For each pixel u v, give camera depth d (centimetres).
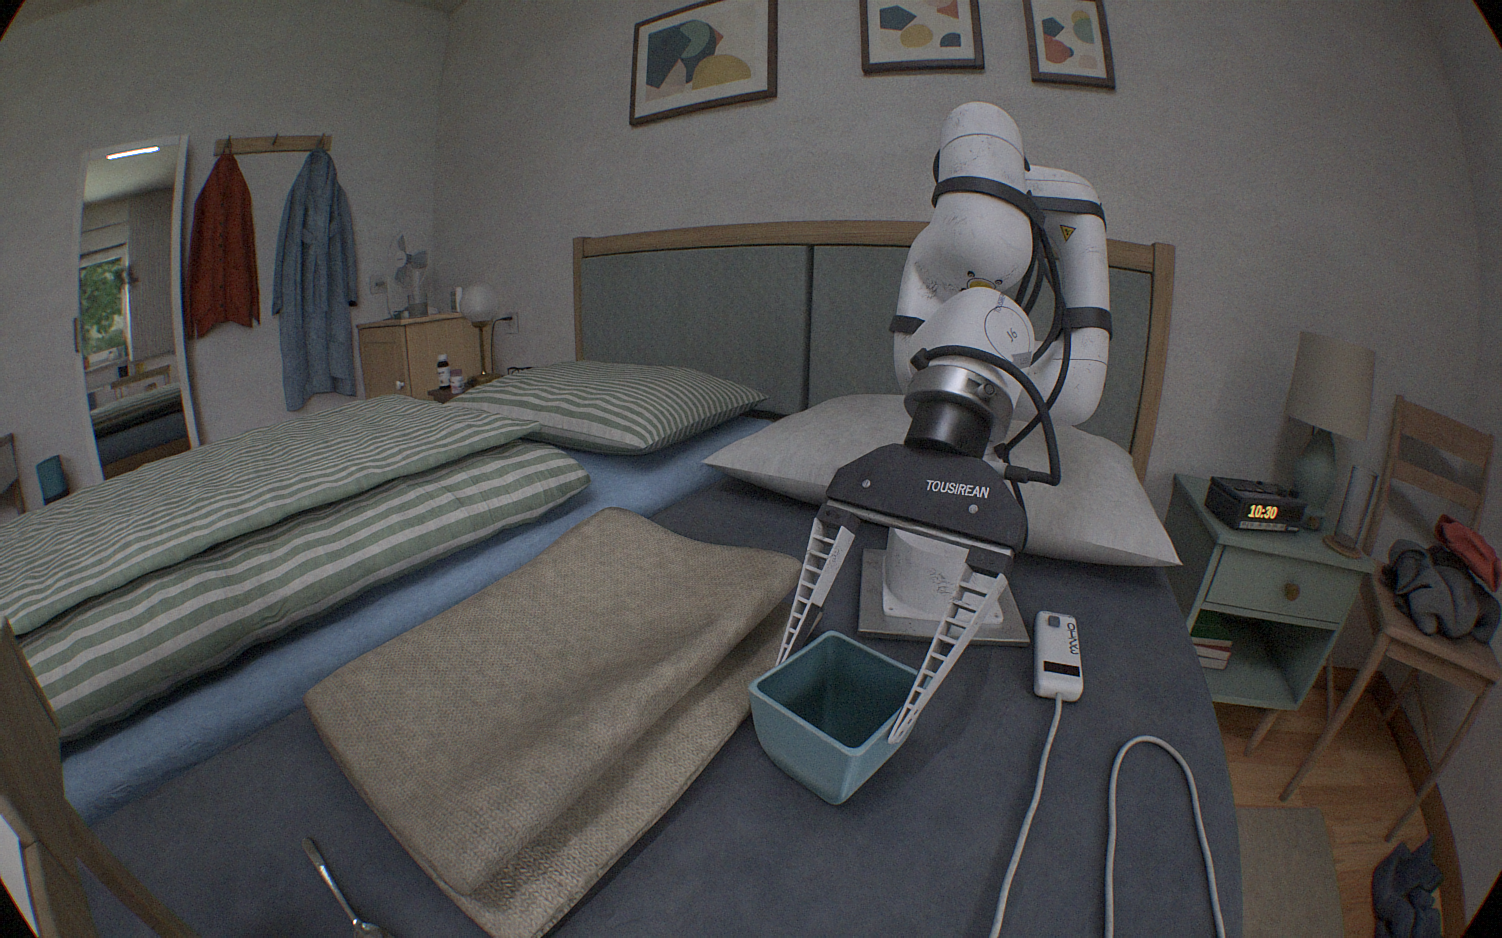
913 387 34.6
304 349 162.5
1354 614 69.5
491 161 176.1
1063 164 90.7
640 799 28.0
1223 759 27.4
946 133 39.0
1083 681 40.3
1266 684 67.0
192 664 28.0
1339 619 51.8
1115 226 89.1
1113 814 25.3
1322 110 47.7
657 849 26.9
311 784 25.2
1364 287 56.0
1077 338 41.3
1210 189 74.1
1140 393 92.1
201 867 13.4
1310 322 68.1
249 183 122.1
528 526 71.7
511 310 189.6
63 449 68.2
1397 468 54.0
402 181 185.7
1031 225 38.1
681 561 51.4
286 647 38.9
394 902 19.0
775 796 31.5
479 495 63.7
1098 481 59.9
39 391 54.5
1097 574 58.9
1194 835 21.3
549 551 52.0
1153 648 42.9
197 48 72.0
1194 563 74.4
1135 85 74.9
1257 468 83.6
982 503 29.9
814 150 118.0
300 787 24.5
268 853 18.0
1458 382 39.1
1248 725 76.1
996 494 29.6
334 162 153.2
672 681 33.1
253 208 127.6
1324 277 62.8
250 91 104.8
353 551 47.9
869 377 120.9
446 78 180.2
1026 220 34.9
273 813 21.2
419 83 173.4
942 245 37.2
